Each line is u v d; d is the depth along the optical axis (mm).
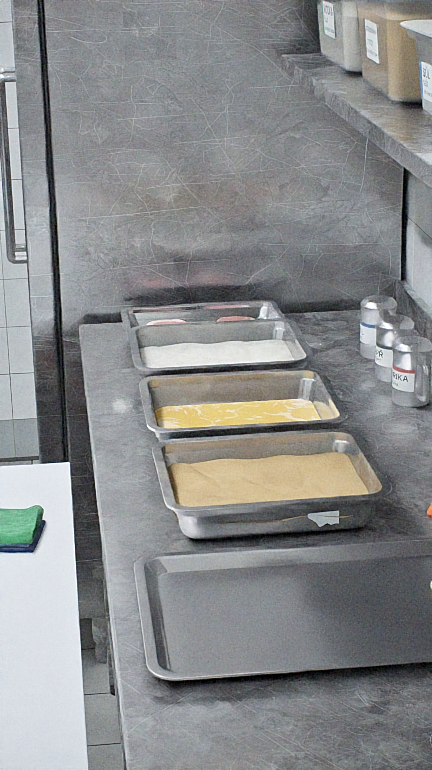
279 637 1770
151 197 2978
